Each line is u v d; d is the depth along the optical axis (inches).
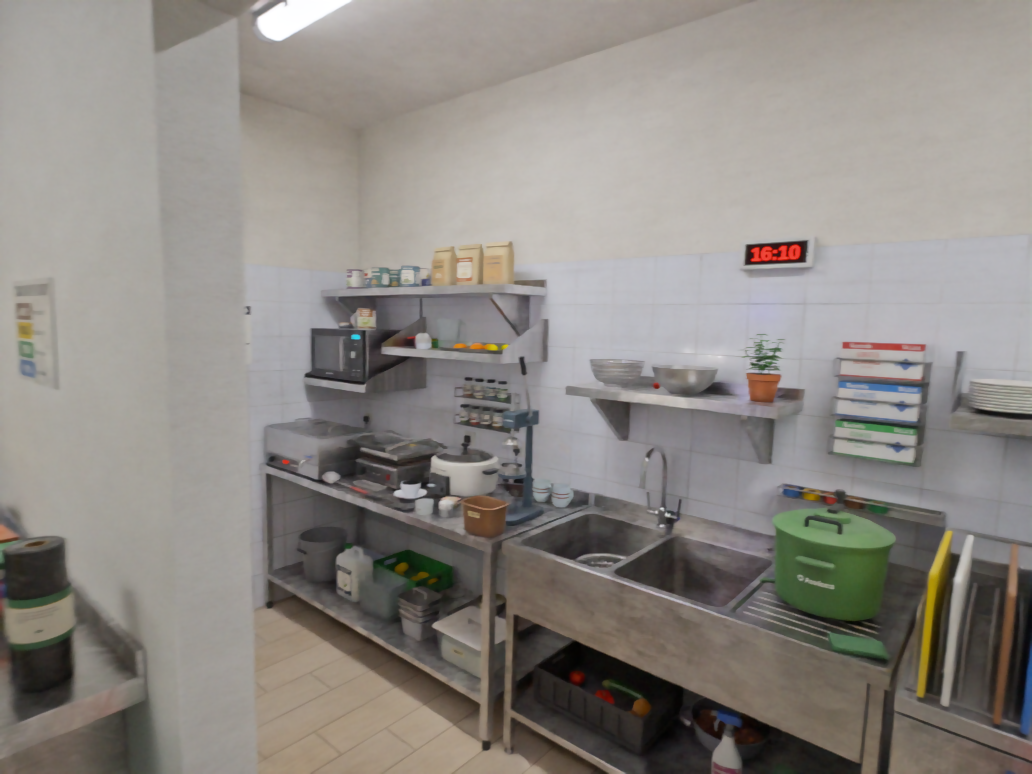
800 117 83.84
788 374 87.22
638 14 91.17
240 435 32.20
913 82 75.18
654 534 98.67
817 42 81.82
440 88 121.86
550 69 110.57
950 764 52.74
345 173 147.60
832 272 82.57
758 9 86.44
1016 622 59.57
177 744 31.70
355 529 159.45
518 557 88.87
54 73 37.74
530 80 113.70
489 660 93.13
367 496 111.90
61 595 32.55
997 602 56.41
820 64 81.77
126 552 35.01
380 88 122.65
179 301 29.29
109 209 32.83
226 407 31.49
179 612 30.61
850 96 79.73
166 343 29.02
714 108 91.52
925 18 73.95
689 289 96.10
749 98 88.10
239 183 30.97
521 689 111.41
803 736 64.23
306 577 136.23
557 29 96.40
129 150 30.29
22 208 45.50
